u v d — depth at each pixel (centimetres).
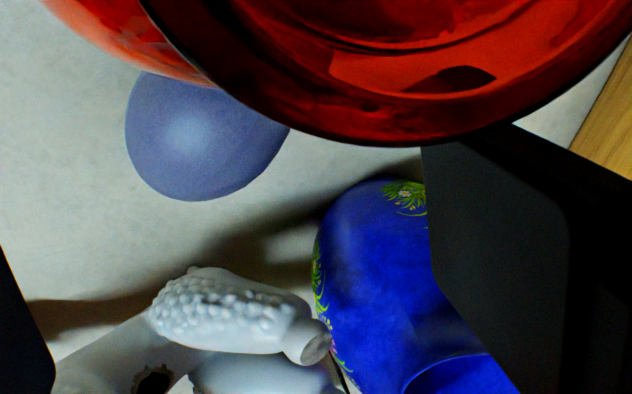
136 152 17.0
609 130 29.5
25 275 23.9
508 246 5.6
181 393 35.0
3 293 6.5
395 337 19.6
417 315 19.5
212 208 25.5
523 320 5.5
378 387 19.9
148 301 28.0
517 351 5.8
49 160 20.7
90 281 25.7
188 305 20.3
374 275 21.3
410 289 20.3
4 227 21.8
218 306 20.0
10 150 19.7
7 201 21.1
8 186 20.7
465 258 7.0
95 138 20.9
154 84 16.3
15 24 16.9
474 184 6.2
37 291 24.8
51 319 26.4
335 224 24.9
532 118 29.6
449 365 26.8
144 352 21.1
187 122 15.9
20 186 20.9
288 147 24.8
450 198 7.1
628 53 28.3
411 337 18.7
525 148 5.4
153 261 26.3
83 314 26.9
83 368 20.0
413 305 19.9
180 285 22.0
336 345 22.3
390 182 26.0
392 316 20.1
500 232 5.7
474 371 25.6
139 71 19.9
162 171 16.8
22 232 22.3
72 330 27.4
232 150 16.6
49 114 19.5
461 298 7.4
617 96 29.0
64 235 23.3
